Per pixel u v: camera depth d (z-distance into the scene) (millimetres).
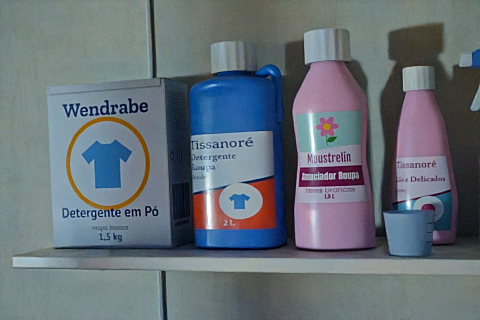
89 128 974
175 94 973
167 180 939
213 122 902
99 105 968
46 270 1176
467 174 938
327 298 1009
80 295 1154
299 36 1013
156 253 898
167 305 1099
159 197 943
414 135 864
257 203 884
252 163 884
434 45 948
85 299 1151
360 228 843
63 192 990
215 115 901
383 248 853
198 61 1069
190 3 1072
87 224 979
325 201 844
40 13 1167
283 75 1023
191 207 1016
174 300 1094
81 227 982
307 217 857
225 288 1064
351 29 987
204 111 908
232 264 829
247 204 887
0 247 1208
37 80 1172
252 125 884
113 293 1132
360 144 849
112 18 1119
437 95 949
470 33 932
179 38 1080
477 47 929
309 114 852
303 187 862
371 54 978
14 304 1200
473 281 939
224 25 1053
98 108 969
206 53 1065
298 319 1025
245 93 884
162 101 938
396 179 878
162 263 861
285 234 921
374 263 770
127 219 959
